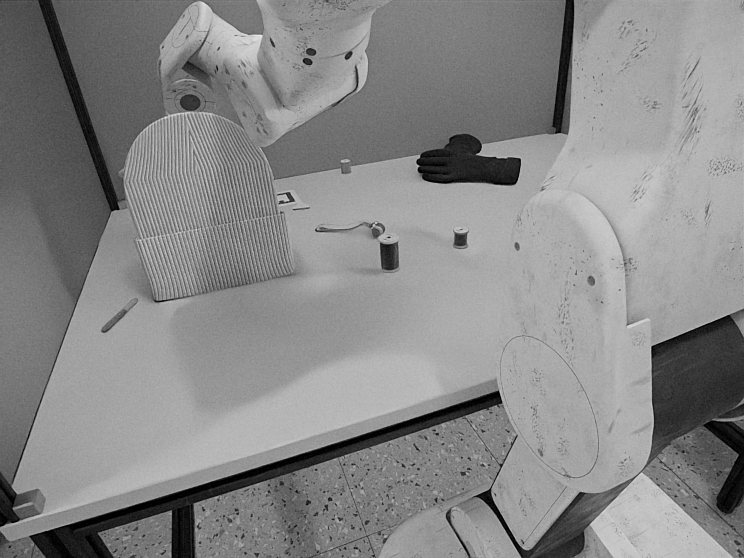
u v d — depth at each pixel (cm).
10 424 47.8
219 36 61.5
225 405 53.1
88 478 45.5
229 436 49.1
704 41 26.5
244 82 42.7
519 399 43.9
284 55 36.3
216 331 65.6
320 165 124.0
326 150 122.6
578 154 35.6
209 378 57.2
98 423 51.8
